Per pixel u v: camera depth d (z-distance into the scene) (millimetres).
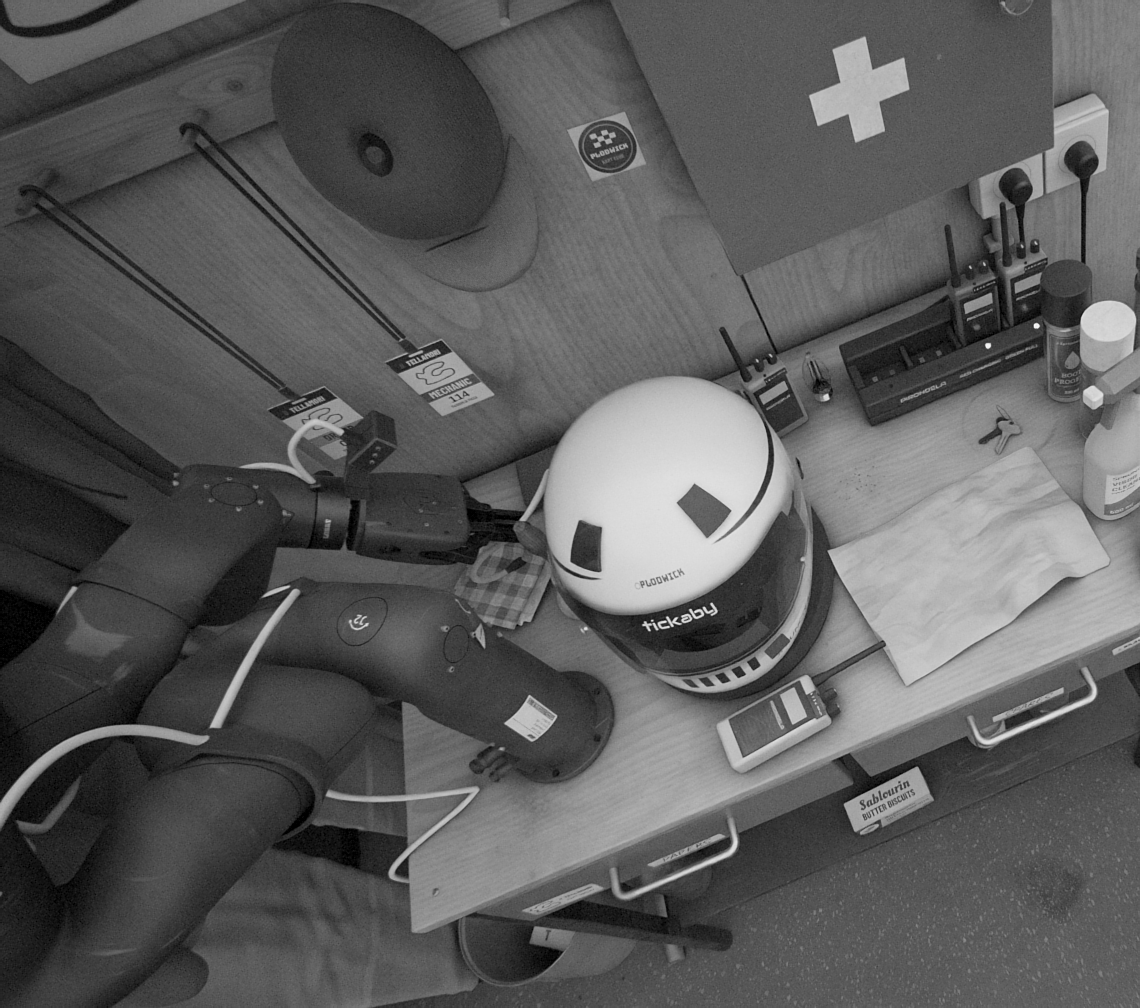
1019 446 1021
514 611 1016
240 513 703
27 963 472
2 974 461
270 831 561
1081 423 994
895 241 1088
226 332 875
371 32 650
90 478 836
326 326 909
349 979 1187
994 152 848
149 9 649
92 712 590
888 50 725
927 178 844
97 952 490
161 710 601
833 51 708
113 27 650
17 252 839
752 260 850
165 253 794
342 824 1306
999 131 830
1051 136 856
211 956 1000
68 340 926
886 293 1155
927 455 1039
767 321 1120
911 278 1149
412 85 657
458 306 944
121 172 714
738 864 1443
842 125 766
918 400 1061
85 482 832
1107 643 907
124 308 821
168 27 662
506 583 1041
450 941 1417
